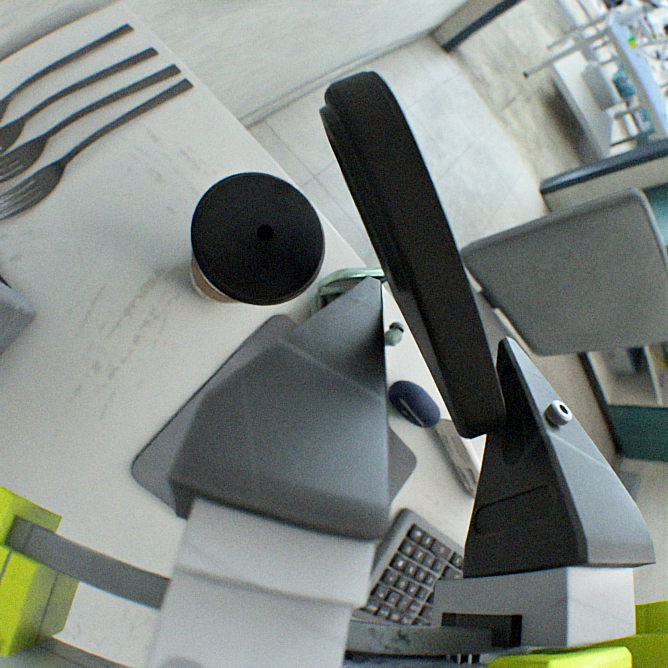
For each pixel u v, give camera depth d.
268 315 0.325
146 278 0.273
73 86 0.231
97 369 0.251
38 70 0.219
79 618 0.218
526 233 0.674
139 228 0.271
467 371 0.067
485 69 1.833
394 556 0.359
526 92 2.072
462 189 1.580
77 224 0.246
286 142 1.148
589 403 2.159
